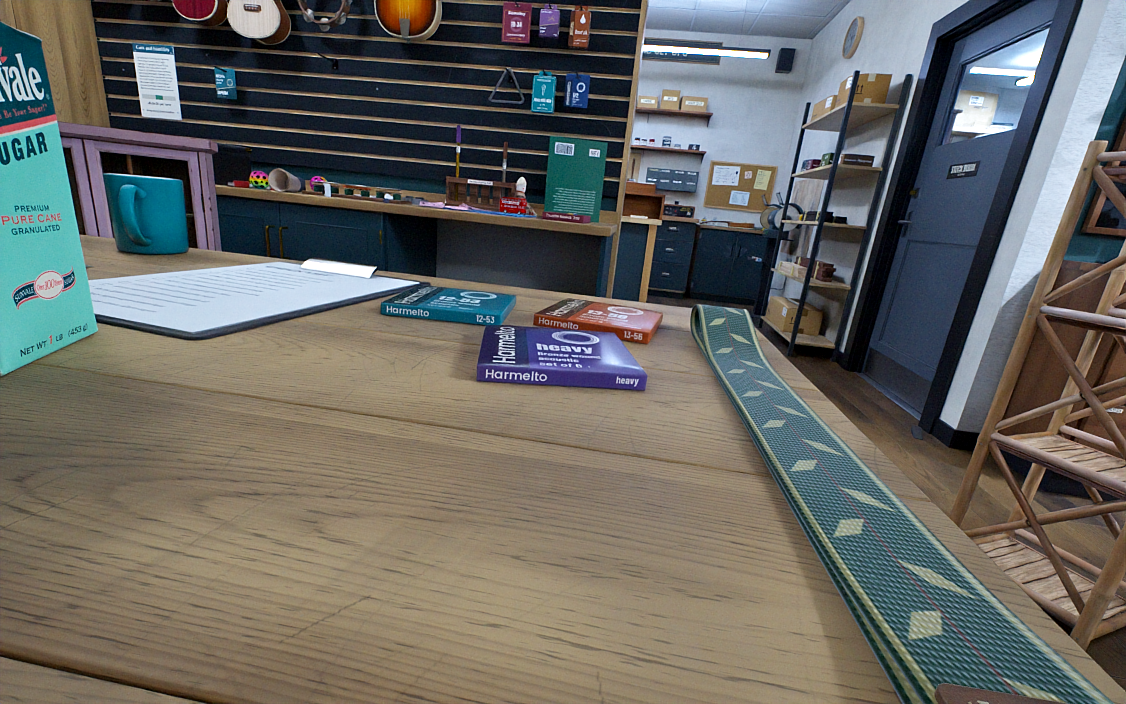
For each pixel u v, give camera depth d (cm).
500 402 29.2
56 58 210.4
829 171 366.3
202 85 224.8
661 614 14.9
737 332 45.9
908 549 18.4
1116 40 187.4
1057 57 202.2
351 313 45.8
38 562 14.4
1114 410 186.2
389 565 15.7
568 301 55.7
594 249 218.7
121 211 59.2
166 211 64.5
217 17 206.6
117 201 62.0
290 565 15.3
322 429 23.9
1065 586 121.1
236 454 21.0
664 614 14.9
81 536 15.6
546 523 18.5
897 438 241.9
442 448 23.2
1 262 25.5
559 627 14.0
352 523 17.5
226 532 16.4
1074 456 131.7
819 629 14.9
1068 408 144.5
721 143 585.4
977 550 19.6
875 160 355.6
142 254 64.7
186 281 49.9
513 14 193.7
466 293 54.2
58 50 210.7
